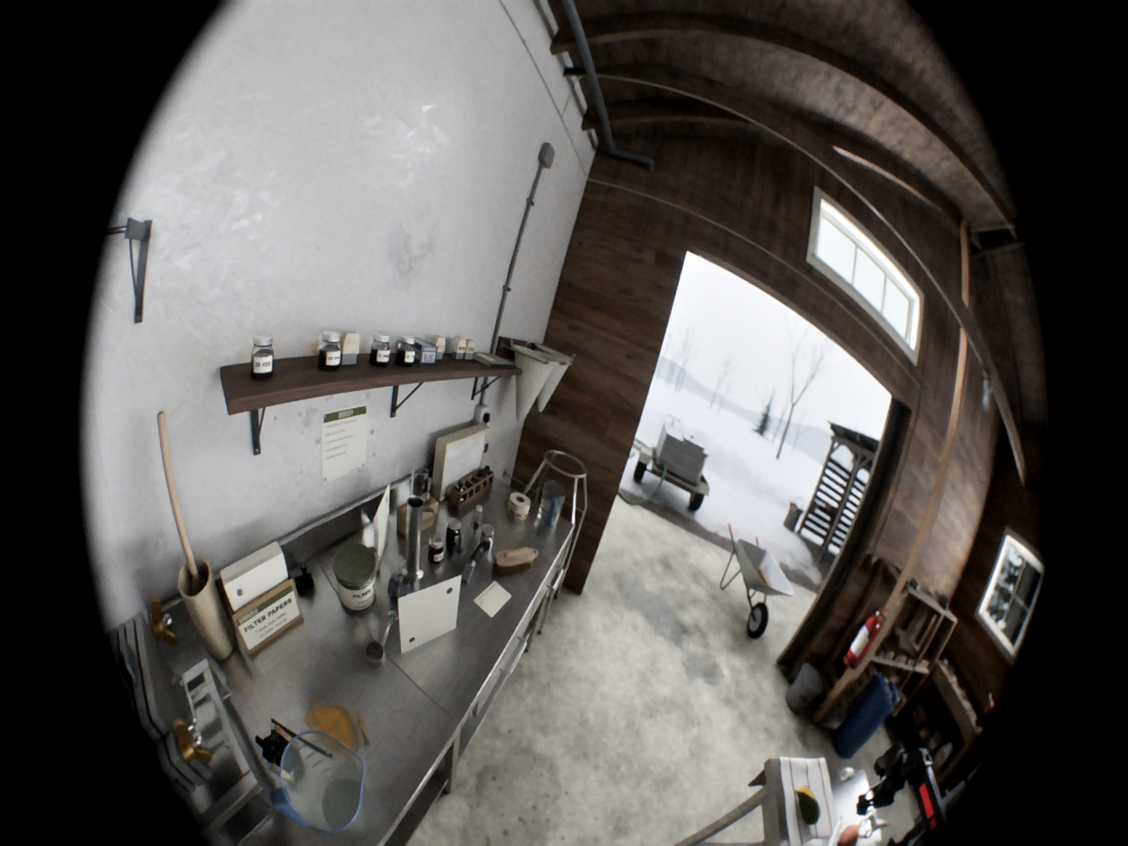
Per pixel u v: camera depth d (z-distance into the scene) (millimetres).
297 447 565
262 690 262
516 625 831
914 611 1158
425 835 574
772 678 1862
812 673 1518
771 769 499
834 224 1269
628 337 1897
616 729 1359
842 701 1239
